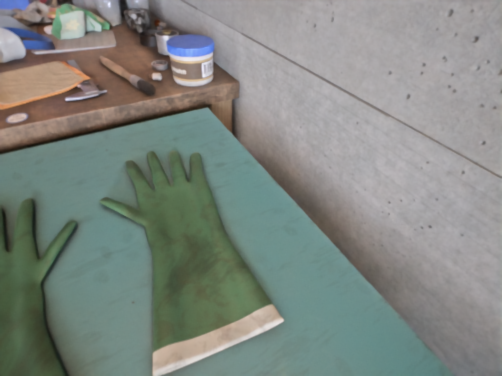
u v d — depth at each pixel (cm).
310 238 34.5
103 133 50.1
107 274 30.3
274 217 36.8
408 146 32.0
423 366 24.7
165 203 37.7
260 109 58.9
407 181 33.5
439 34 25.8
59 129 50.7
